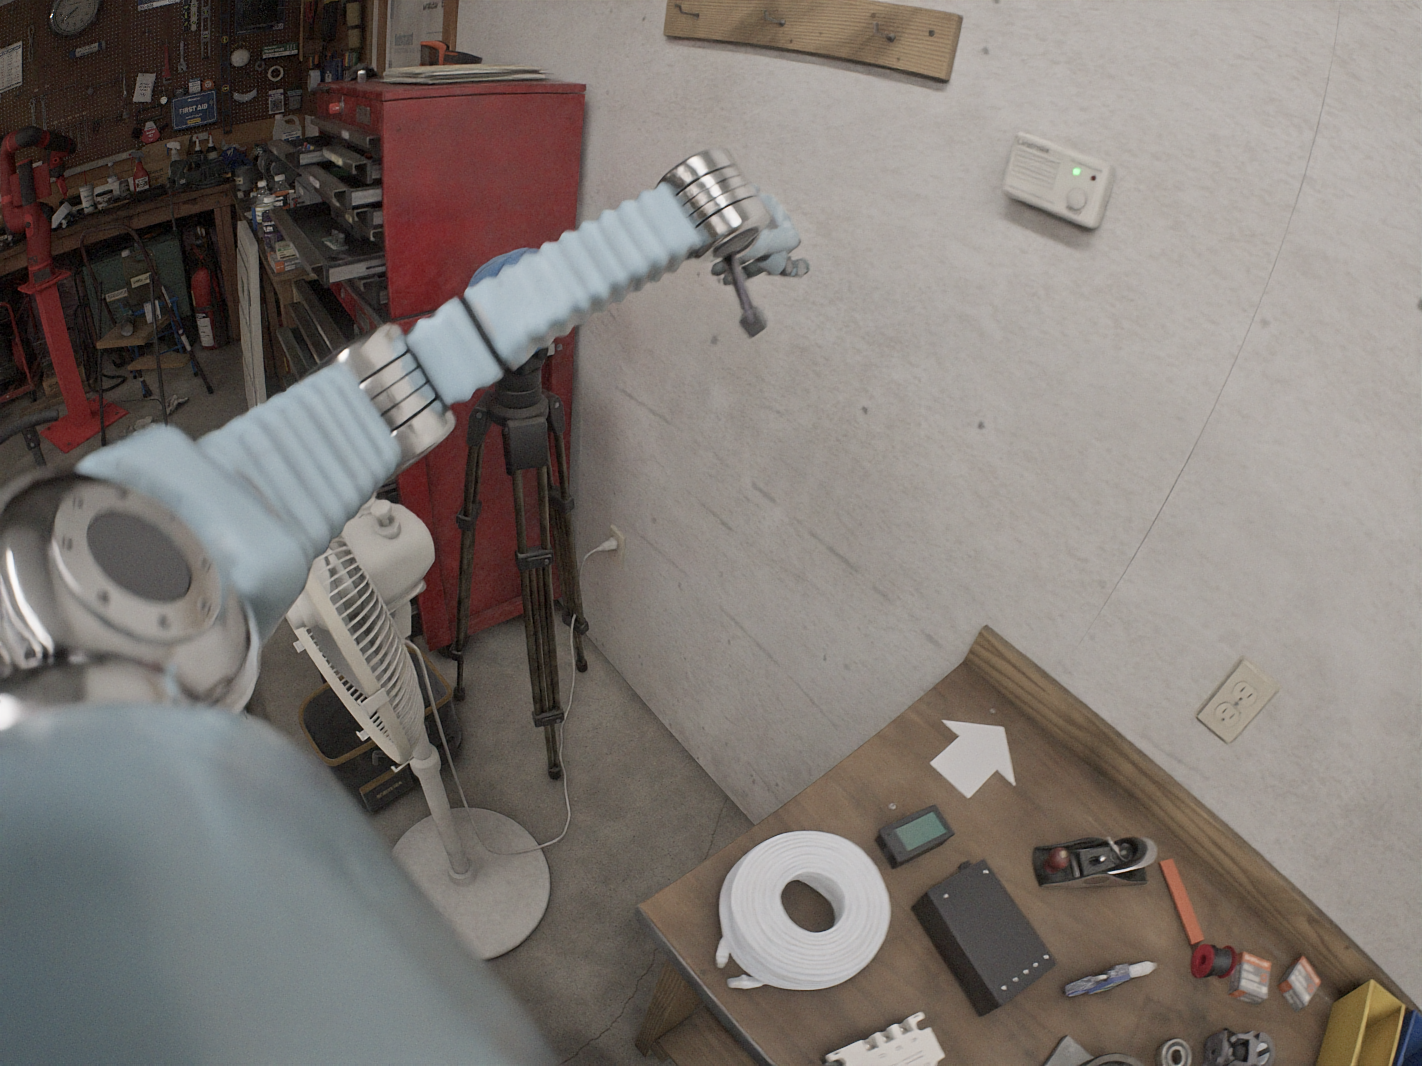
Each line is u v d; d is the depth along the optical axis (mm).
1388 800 485
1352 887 526
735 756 1641
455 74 1090
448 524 1639
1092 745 823
